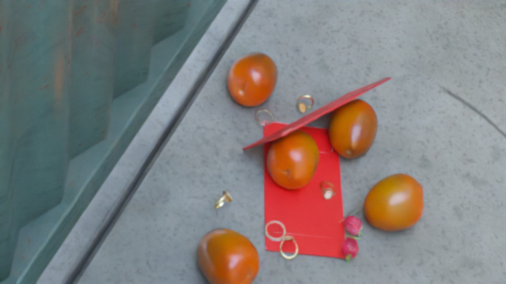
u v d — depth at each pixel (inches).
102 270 37.67
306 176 40.49
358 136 41.98
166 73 40.79
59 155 33.56
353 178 42.81
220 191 41.03
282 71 46.00
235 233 37.44
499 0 52.24
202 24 43.31
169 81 41.75
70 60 32.31
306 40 47.59
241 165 42.09
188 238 39.30
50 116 31.74
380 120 45.24
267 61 43.25
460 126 45.96
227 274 36.49
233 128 43.29
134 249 38.51
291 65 46.36
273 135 41.08
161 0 39.65
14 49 28.20
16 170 31.82
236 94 43.03
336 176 42.58
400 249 40.92
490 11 51.54
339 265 39.85
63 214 35.32
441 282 40.28
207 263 36.92
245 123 43.60
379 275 39.92
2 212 30.63
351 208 41.77
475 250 41.62
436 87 47.27
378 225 40.38
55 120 32.09
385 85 46.70
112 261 37.99
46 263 35.35
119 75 38.26
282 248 39.72
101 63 34.44
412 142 44.77
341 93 45.84
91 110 35.81
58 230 35.17
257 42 46.88
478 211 42.98
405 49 48.51
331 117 43.16
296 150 40.26
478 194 43.58
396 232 41.43
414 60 48.15
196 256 38.85
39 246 34.31
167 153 41.75
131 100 39.20
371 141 42.48
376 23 49.29
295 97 45.13
